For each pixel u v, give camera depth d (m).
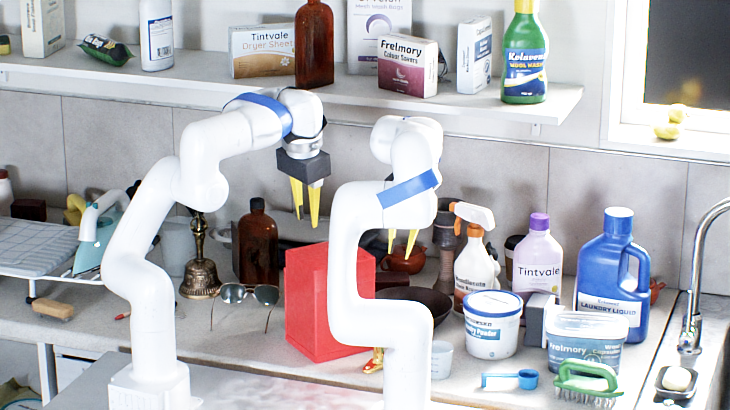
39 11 3.364
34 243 3.299
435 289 3.246
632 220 2.958
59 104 3.643
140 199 2.729
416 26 3.274
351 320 2.492
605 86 3.162
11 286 3.282
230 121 2.660
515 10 2.997
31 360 3.840
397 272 3.227
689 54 3.244
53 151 3.696
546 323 2.875
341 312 2.494
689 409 2.748
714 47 3.219
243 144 2.673
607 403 2.753
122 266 2.678
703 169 3.152
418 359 2.506
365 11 3.207
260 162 3.508
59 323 3.101
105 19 3.531
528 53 3.007
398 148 2.489
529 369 2.847
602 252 2.967
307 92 2.773
